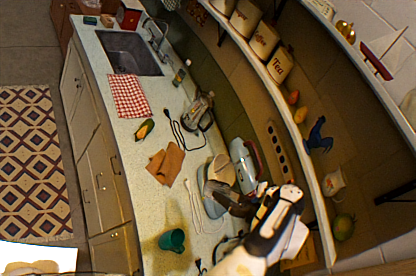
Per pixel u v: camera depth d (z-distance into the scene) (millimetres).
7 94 2340
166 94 1230
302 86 389
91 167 1444
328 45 225
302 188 323
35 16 3254
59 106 2279
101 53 1416
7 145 1993
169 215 790
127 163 961
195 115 985
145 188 881
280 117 522
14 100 2297
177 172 908
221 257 549
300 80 399
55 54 2750
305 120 368
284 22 448
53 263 744
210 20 968
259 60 569
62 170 1865
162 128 1080
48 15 3290
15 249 780
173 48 1370
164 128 1080
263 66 548
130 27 1594
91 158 1449
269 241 124
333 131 211
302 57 376
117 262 951
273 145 533
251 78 713
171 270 620
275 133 529
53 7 2963
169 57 1397
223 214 743
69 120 1965
